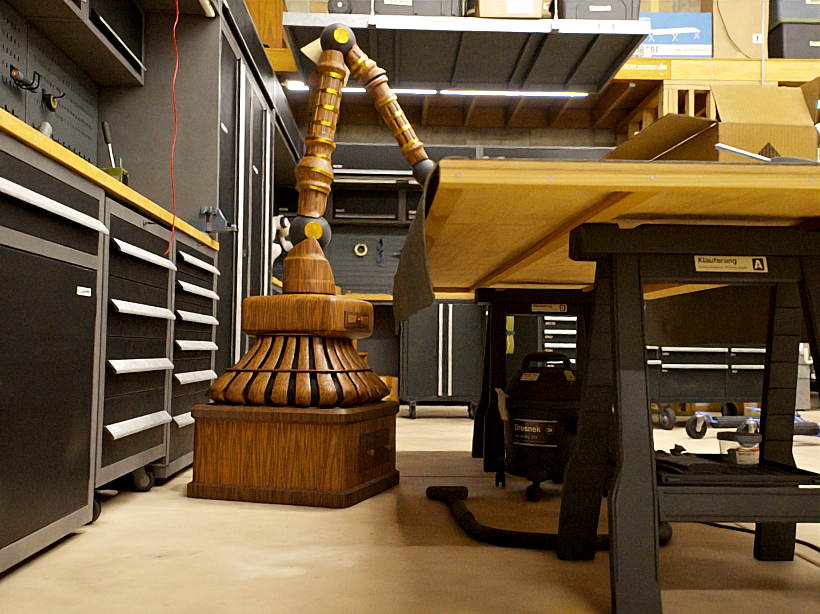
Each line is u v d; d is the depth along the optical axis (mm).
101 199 2121
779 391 1807
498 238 2059
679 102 7329
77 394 1982
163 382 2718
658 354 4988
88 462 2062
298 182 2749
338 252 7303
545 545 1931
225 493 2517
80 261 1986
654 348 4938
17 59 2759
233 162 3854
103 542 1983
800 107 1710
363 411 2527
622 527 1477
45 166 1784
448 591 1597
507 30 4999
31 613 1461
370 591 1592
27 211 1701
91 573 1714
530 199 1528
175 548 1924
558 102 7089
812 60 6309
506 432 2712
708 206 1593
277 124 5300
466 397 5457
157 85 3515
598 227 1641
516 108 6922
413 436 4386
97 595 1563
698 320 3143
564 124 7497
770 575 1760
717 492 1508
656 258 1647
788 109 1704
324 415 2427
